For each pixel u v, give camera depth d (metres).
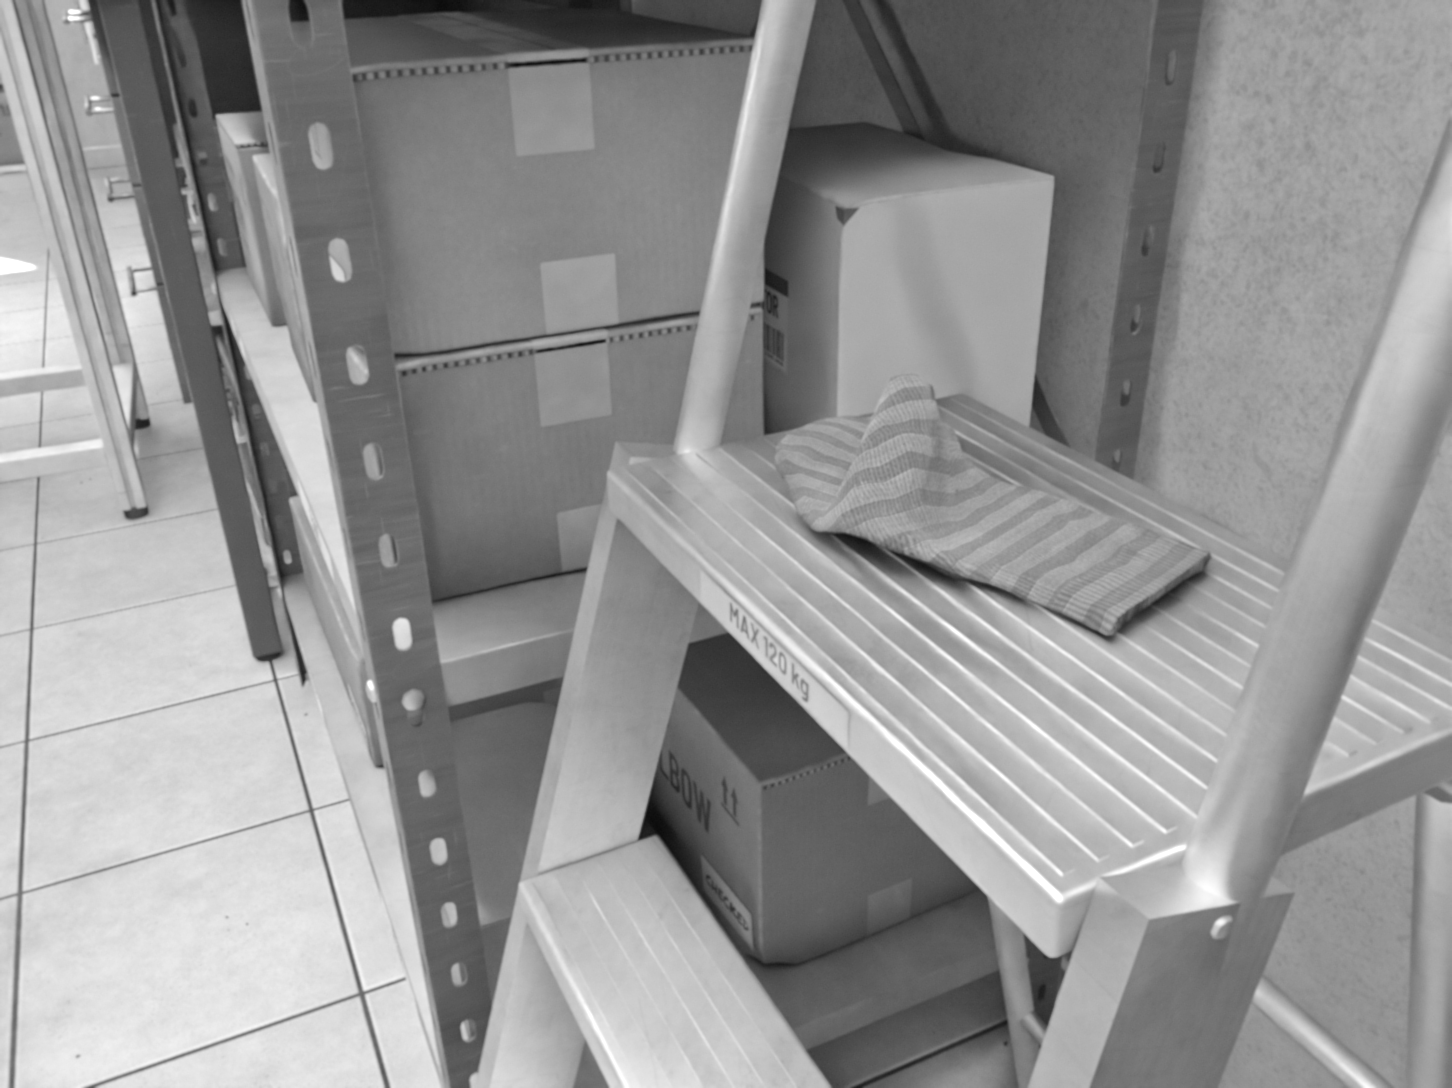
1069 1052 0.330
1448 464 0.660
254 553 1.624
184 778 1.478
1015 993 0.909
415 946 1.033
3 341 2.981
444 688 0.683
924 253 0.809
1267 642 0.309
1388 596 0.712
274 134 0.534
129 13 1.317
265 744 1.535
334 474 0.620
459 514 0.719
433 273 0.657
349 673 1.267
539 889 0.649
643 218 0.694
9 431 2.467
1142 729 0.380
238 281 1.373
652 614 0.616
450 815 0.721
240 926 1.263
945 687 0.402
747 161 0.531
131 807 1.432
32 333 3.033
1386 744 0.373
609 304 0.706
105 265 2.313
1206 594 0.454
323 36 0.523
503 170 0.650
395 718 0.678
